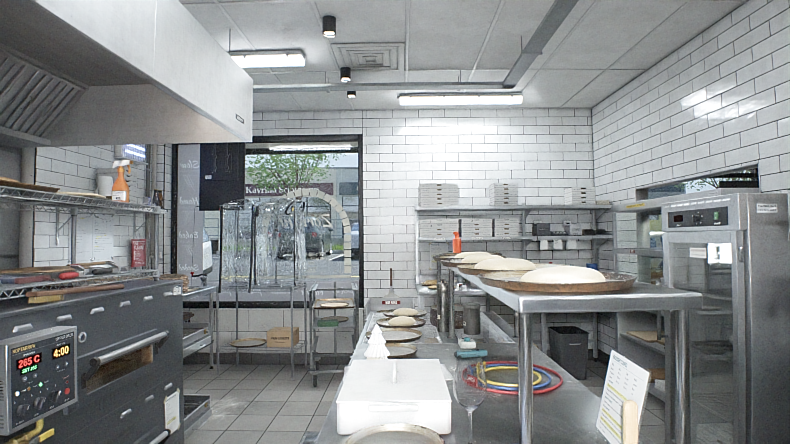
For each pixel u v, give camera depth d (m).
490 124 5.103
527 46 3.137
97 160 4.012
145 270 2.392
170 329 2.389
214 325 5.011
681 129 3.422
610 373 1.132
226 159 5.002
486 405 1.338
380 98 4.715
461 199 5.073
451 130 5.105
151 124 3.186
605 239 4.722
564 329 4.652
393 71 3.949
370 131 5.113
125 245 4.432
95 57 2.693
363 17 2.962
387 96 4.651
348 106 4.989
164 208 4.949
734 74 2.826
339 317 4.766
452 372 1.678
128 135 3.184
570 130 5.093
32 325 1.459
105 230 4.113
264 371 4.701
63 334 1.504
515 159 5.084
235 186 5.037
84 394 1.668
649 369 3.895
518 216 5.058
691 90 3.282
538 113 5.103
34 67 2.695
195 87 2.289
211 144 5.041
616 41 3.328
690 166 3.320
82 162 3.810
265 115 5.132
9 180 1.605
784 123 2.441
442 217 5.066
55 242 3.487
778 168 2.493
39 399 1.372
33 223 3.261
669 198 3.196
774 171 2.523
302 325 4.999
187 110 3.187
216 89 2.557
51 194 1.726
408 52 3.540
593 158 5.070
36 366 1.377
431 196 4.626
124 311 1.983
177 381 2.448
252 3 2.738
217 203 5.032
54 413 1.541
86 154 3.862
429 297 5.033
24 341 1.336
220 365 4.921
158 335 2.110
